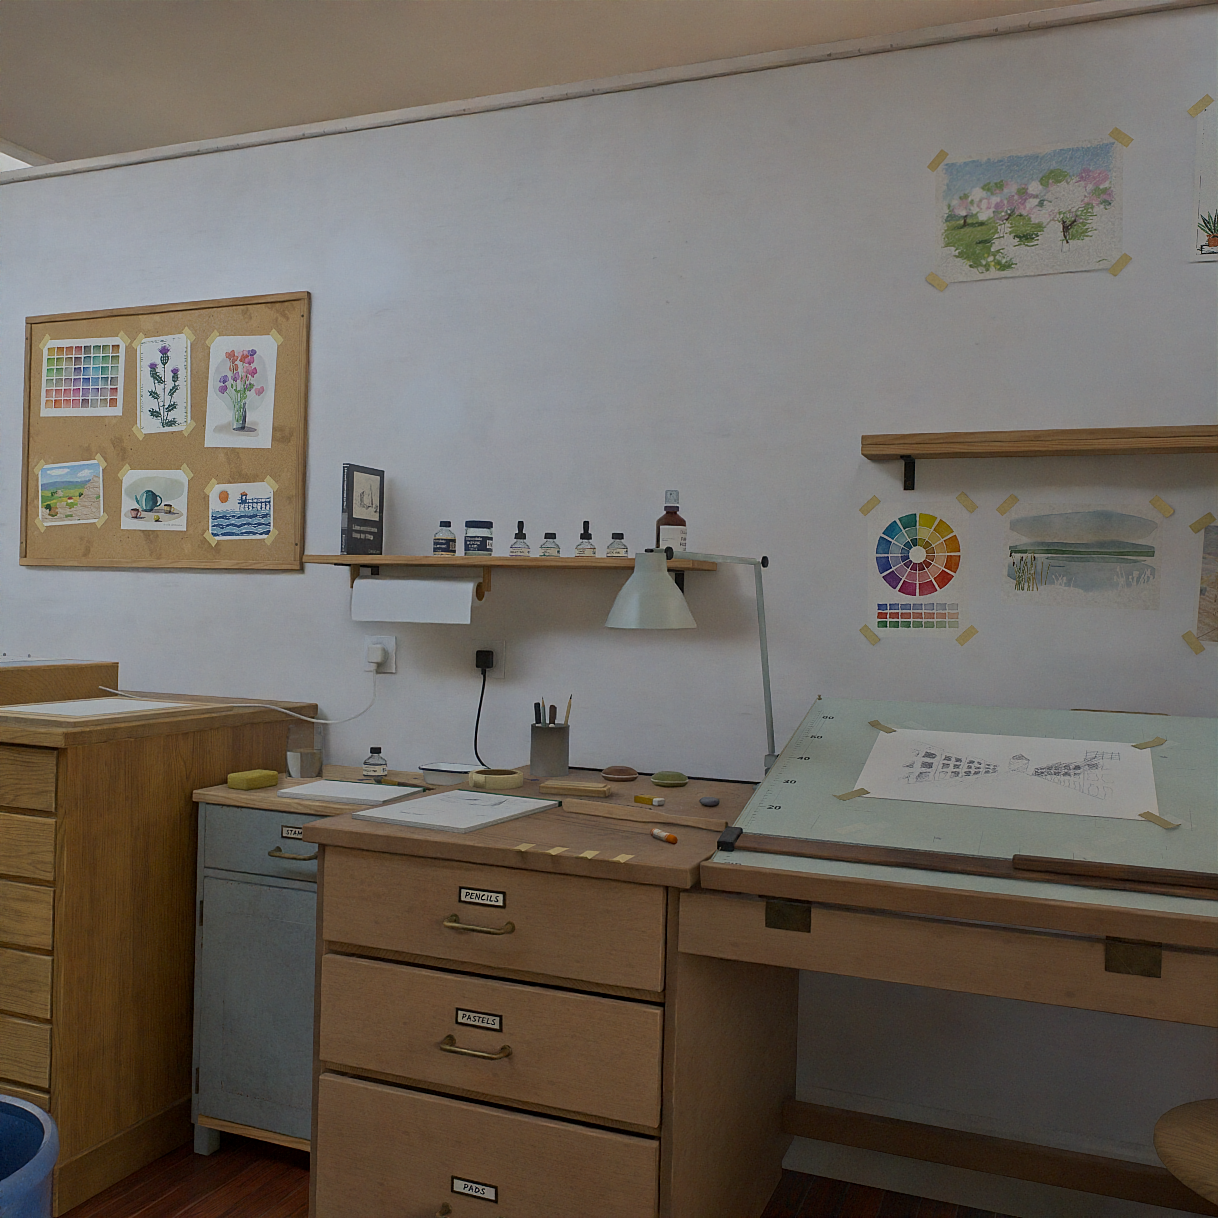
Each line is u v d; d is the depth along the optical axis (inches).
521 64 131.33
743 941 60.62
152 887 88.99
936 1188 86.70
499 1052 64.63
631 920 62.65
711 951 61.27
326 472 108.34
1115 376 83.30
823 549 91.03
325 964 69.93
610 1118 63.05
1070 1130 84.08
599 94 98.43
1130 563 82.80
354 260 107.35
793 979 88.26
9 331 123.43
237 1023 88.86
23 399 121.65
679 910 61.97
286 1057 87.16
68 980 81.72
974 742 75.53
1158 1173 76.38
